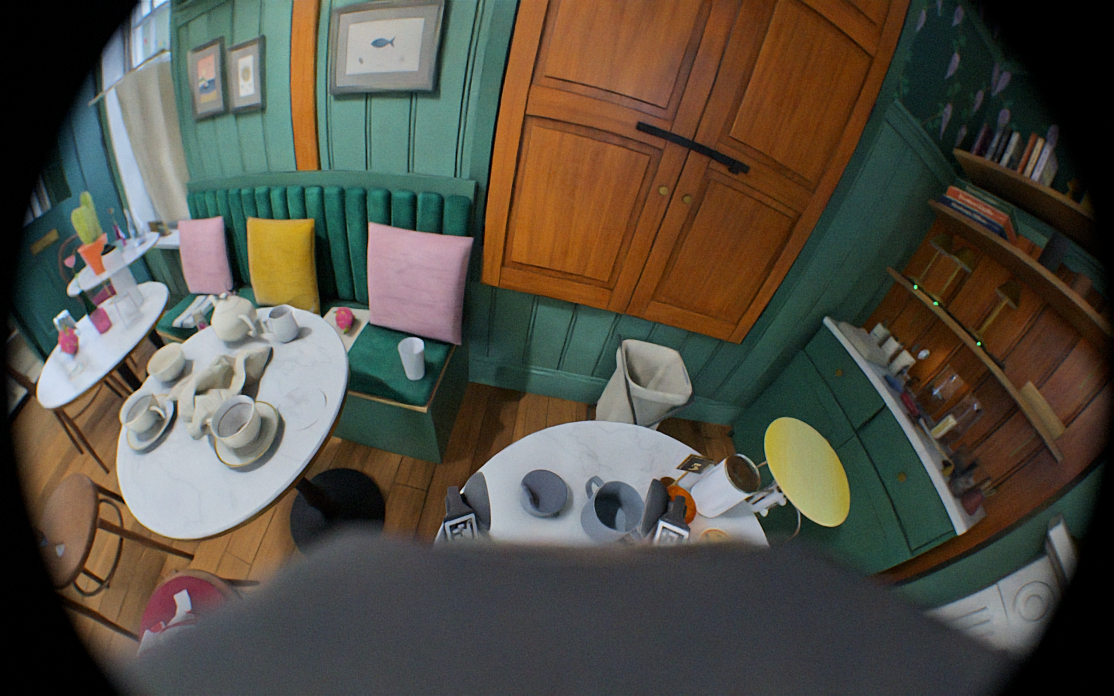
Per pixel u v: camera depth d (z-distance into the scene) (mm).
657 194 857
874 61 391
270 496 322
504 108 697
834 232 868
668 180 821
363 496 959
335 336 581
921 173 596
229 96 499
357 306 1085
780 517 1063
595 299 1146
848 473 800
